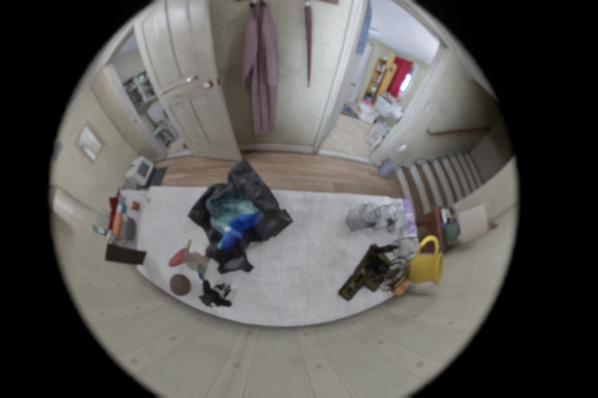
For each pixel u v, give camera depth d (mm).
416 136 753
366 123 1996
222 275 221
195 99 574
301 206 293
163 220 254
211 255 199
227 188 232
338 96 854
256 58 410
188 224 260
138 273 155
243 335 134
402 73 639
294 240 266
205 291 141
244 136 1188
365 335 94
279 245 260
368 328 113
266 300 206
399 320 82
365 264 231
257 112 801
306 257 251
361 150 1554
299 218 283
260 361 64
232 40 260
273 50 345
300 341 126
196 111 689
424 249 374
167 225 250
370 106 1658
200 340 74
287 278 230
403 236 271
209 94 548
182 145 1461
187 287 166
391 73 858
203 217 245
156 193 282
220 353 61
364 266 229
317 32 222
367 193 1253
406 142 907
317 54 398
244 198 271
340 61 404
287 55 430
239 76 569
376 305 198
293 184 1238
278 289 219
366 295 201
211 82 456
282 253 253
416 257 193
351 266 240
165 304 122
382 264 197
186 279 177
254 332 153
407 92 854
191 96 534
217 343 85
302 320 184
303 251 256
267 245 258
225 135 949
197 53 218
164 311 95
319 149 1460
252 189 272
